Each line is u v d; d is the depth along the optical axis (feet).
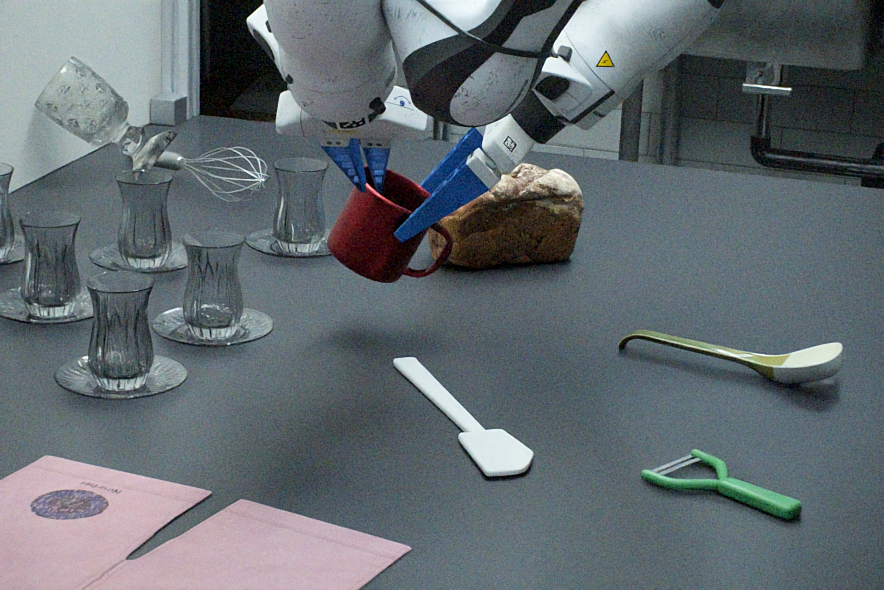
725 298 6.640
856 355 6.144
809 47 12.446
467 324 6.278
